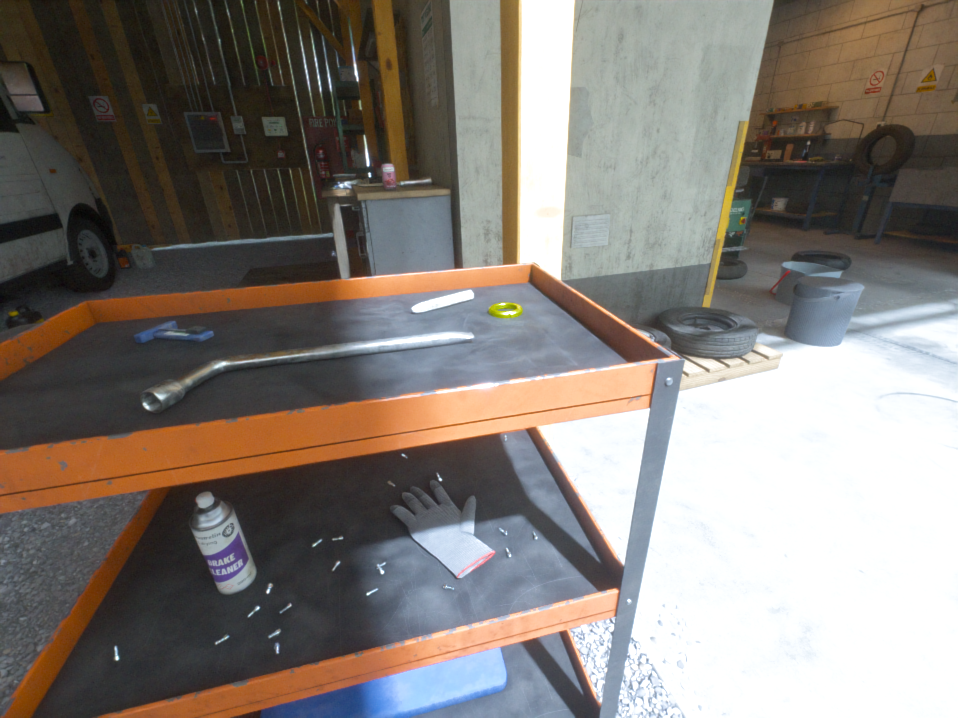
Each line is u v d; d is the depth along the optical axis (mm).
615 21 1895
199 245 6273
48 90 5087
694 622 1089
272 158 5995
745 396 2061
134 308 691
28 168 3297
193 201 5947
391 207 2012
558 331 595
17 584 1249
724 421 1879
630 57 1975
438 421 395
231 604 609
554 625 572
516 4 707
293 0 5391
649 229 2376
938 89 4817
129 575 657
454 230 2211
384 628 572
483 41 1779
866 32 5367
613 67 1971
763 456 1660
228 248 6002
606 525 1378
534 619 556
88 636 574
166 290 4113
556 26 724
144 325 667
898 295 3334
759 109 6854
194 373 469
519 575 637
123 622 590
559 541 691
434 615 586
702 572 1216
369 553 681
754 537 1319
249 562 633
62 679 527
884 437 1745
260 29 5420
